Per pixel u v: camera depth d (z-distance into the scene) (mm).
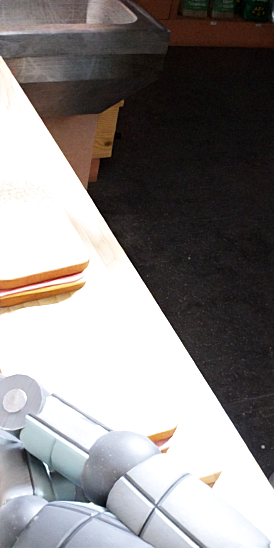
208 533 167
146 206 2286
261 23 3641
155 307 573
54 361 445
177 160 2561
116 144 2577
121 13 1276
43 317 475
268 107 3102
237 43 3667
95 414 417
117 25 1169
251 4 3579
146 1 3264
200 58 3439
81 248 541
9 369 433
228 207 2368
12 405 211
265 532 422
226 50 3608
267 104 3127
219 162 2605
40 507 187
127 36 1163
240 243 2214
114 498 183
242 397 1702
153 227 2199
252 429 1626
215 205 2363
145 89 3014
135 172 2442
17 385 214
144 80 1257
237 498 440
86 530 172
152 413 425
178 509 173
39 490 196
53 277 524
